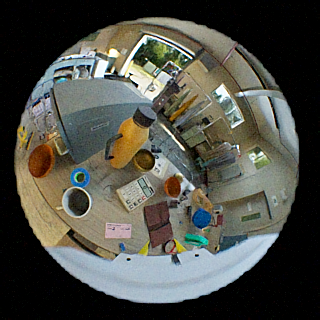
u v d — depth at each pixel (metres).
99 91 0.136
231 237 0.771
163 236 0.288
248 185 1.430
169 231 0.316
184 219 0.420
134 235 0.232
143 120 0.145
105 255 0.484
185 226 0.399
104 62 1.068
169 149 2.280
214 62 0.996
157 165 0.471
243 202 1.359
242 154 2.196
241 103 1.649
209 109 2.482
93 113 0.125
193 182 2.454
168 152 2.230
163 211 0.354
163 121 2.951
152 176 0.417
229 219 1.385
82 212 0.148
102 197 0.234
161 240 0.274
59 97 0.061
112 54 1.702
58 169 0.158
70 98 0.080
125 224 0.236
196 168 3.054
